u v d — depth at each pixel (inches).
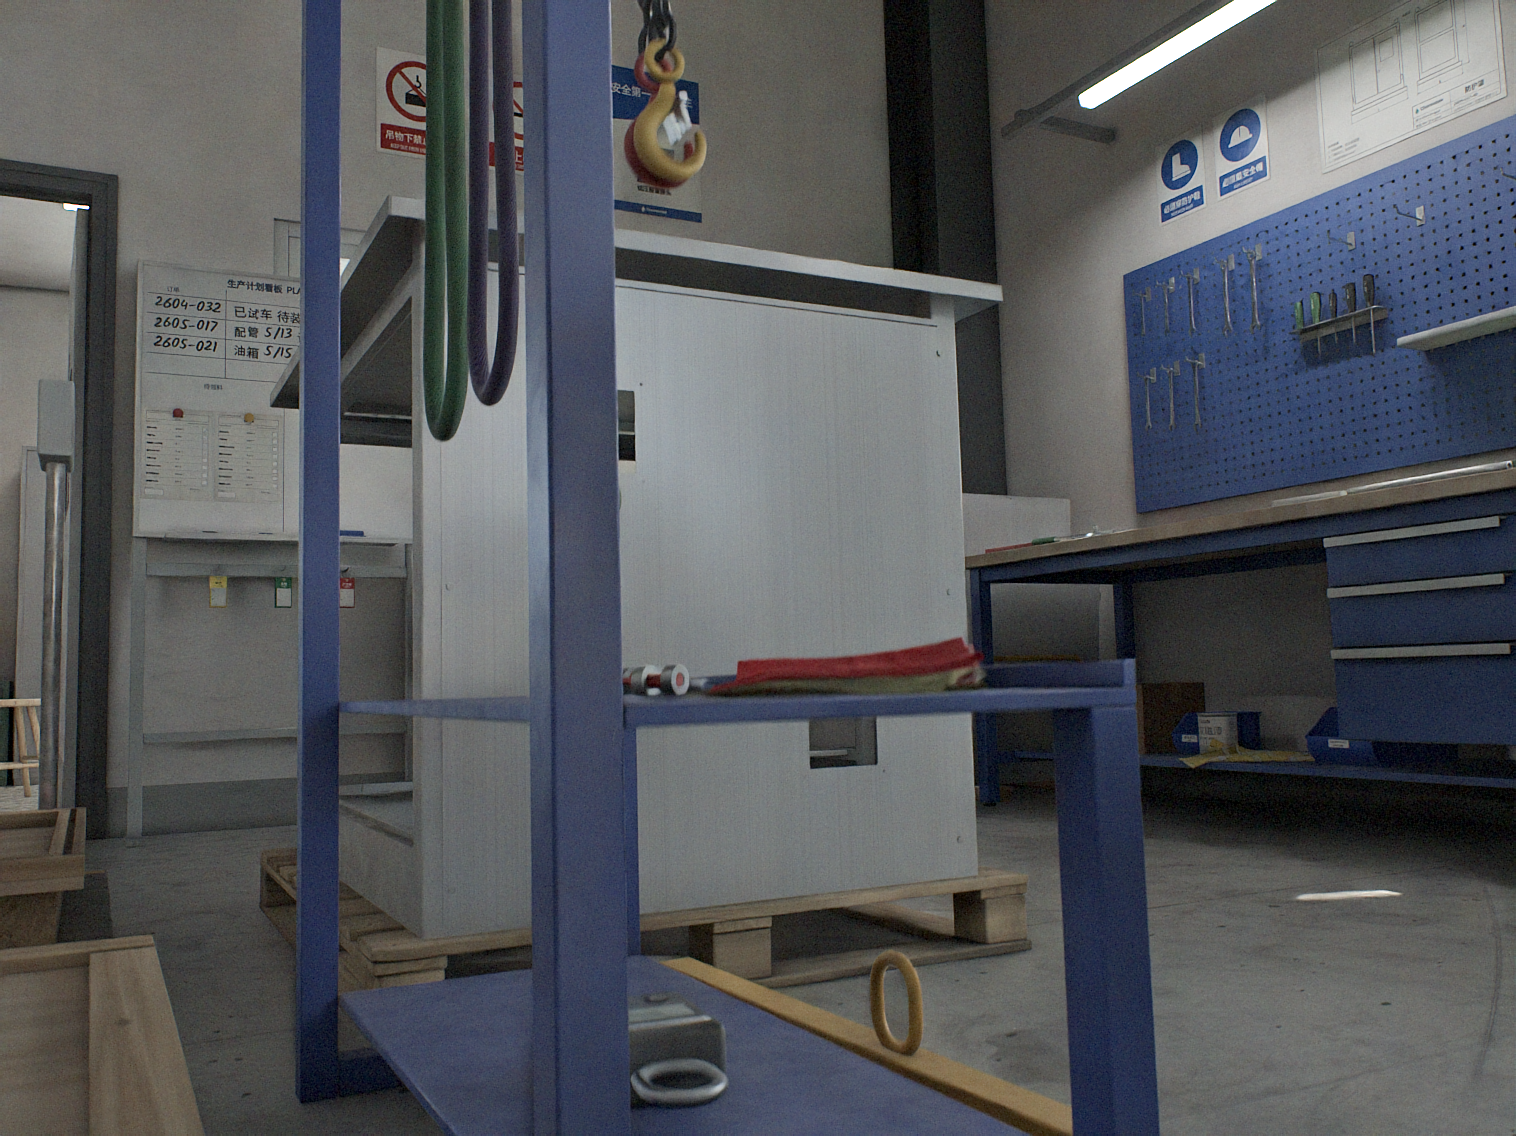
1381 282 149.34
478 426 68.78
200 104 171.63
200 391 162.91
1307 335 158.20
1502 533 107.61
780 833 74.77
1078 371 196.59
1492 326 134.42
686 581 73.55
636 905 61.62
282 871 92.37
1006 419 211.92
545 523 26.11
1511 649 106.74
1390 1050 57.49
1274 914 89.82
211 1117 52.65
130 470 163.40
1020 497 189.31
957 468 83.32
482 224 45.57
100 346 162.97
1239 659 167.99
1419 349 143.44
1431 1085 52.58
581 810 25.60
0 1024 48.71
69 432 110.73
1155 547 143.10
